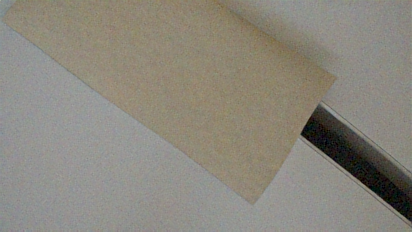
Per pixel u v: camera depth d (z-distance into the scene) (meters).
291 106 0.197
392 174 0.215
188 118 0.195
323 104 0.211
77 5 0.211
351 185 0.192
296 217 0.188
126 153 0.195
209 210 0.188
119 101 0.200
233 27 0.209
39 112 0.200
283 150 0.194
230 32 0.208
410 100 0.212
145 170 0.193
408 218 0.282
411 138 0.206
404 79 0.215
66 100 0.201
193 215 0.187
